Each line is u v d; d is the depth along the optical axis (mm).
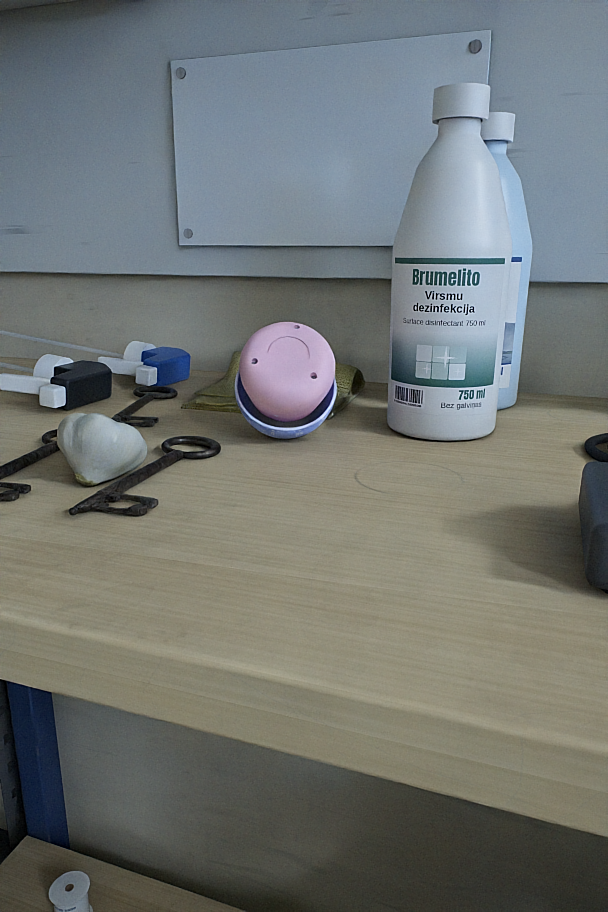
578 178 564
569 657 219
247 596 257
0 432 484
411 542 305
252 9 614
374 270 641
